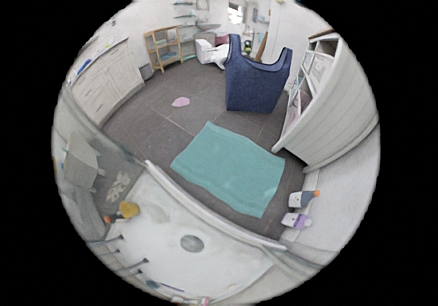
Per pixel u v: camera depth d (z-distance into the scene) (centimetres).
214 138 65.4
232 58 42.5
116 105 85.3
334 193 20.0
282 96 93.0
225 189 50.7
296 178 52.1
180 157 59.2
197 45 114.1
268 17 61.4
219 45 107.1
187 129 69.9
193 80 104.1
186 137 66.9
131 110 84.7
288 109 67.4
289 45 51.6
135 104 89.2
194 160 58.6
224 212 45.6
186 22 93.6
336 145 24.9
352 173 12.6
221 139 65.0
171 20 70.8
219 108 79.5
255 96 63.2
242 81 53.2
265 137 66.8
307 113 28.8
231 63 45.4
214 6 78.4
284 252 20.5
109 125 76.9
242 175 53.9
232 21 166.6
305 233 21.7
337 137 22.7
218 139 64.9
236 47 36.9
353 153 14.9
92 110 51.0
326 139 28.6
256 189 50.2
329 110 20.6
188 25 103.2
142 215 34.8
